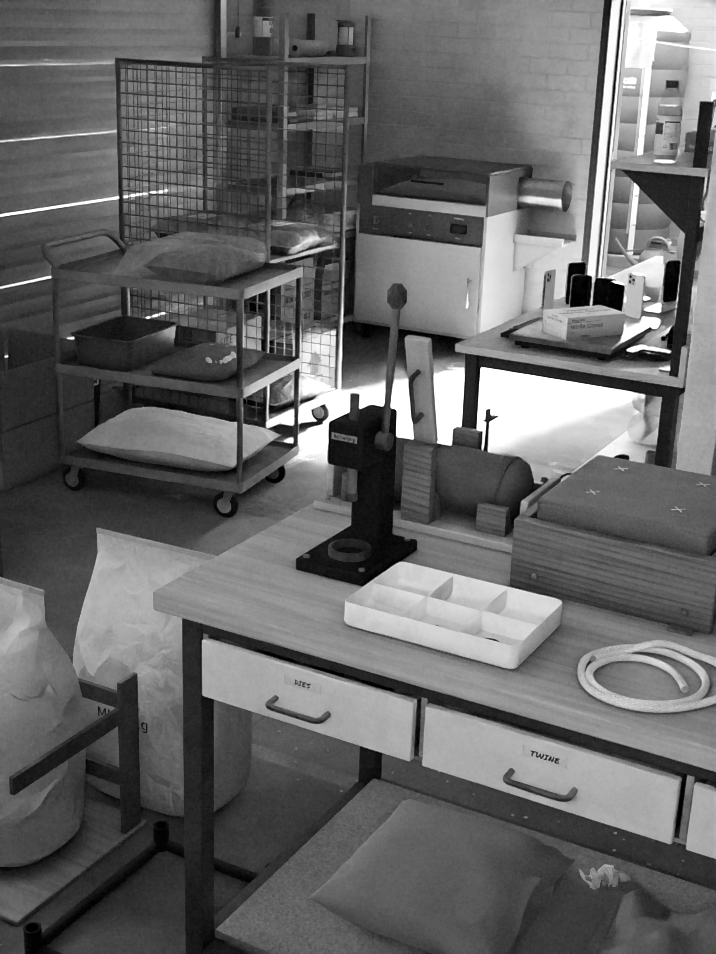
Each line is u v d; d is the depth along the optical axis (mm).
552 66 7551
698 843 1889
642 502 2256
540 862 2564
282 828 3120
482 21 7679
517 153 7791
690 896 2640
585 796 1959
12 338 5733
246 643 2215
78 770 2941
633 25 9625
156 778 3069
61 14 5888
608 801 1942
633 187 10309
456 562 2395
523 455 5861
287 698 2187
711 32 10436
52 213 6033
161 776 3062
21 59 5727
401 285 2212
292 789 3278
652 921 2432
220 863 2945
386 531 2404
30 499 5129
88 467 5119
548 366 3880
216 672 2248
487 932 2385
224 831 3100
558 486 2319
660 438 3782
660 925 2409
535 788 1957
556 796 1941
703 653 2055
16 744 2777
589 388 6975
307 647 2102
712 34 10437
